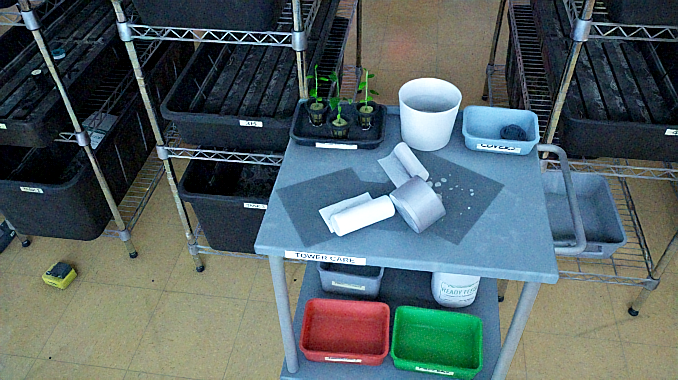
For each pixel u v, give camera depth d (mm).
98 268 2020
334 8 1917
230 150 2036
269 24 1273
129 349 1778
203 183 1825
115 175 1975
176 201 1750
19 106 1751
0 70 1836
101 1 2267
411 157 1150
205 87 1757
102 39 2041
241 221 1725
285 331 1251
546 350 1743
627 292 1893
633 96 1616
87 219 1841
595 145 1411
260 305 1888
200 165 1801
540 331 1792
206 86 1764
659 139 1365
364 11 3440
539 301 1875
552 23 1944
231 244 1828
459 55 3037
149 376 1709
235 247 1838
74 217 1813
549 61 1556
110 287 1957
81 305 1905
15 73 1892
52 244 2109
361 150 1222
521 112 1236
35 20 1401
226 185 2030
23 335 1824
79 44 2030
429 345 1426
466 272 992
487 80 2650
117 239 2120
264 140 1536
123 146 2006
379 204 1042
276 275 1109
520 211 1077
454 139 1242
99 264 2034
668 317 1819
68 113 1599
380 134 1229
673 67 1600
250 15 1252
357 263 1019
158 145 1592
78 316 1873
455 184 1136
